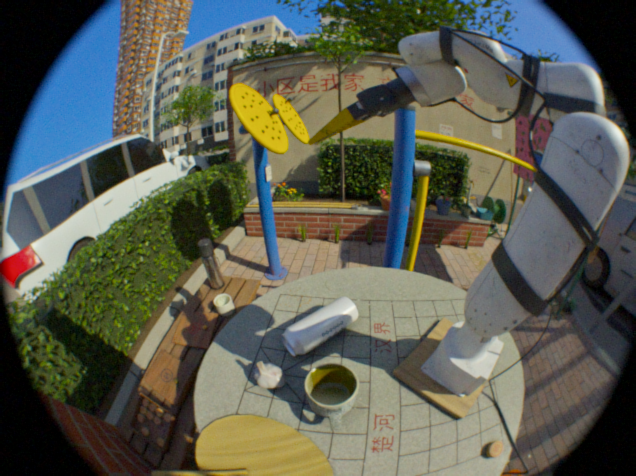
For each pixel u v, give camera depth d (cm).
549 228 8.7
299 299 57.7
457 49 12.3
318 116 241.5
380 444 23.2
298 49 190.0
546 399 38.3
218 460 16.7
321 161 250.6
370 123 238.2
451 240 214.3
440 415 25.8
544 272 9.6
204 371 36.0
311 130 251.8
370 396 33.1
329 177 252.1
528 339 90.8
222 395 31.6
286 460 20.2
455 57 13.9
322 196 280.4
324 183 260.6
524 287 11.5
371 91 25.5
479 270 174.9
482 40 8.6
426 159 221.7
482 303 16.5
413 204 202.9
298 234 234.5
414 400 30.6
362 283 62.8
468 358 27.9
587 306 73.8
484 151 63.3
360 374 37.8
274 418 28.9
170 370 53.5
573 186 5.4
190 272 170.2
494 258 15.2
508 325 13.9
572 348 53.5
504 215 222.0
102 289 71.4
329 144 251.0
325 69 206.6
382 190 230.9
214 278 98.5
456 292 56.1
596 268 80.6
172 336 72.5
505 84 11.5
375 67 196.8
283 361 40.8
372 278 64.5
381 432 25.6
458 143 64.4
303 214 222.3
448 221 204.4
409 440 22.6
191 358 65.0
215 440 21.1
